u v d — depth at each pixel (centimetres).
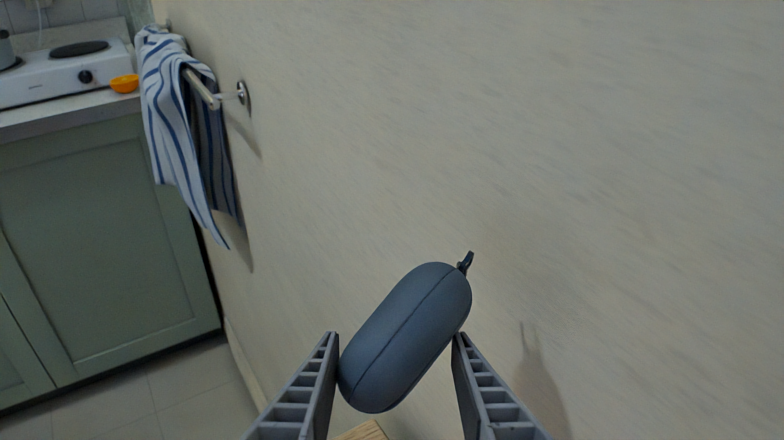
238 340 142.4
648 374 17.2
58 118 102.3
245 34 47.3
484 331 26.1
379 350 16.2
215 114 70.2
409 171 27.9
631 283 16.8
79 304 128.9
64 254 120.5
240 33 48.7
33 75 105.1
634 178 15.5
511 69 18.8
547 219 19.6
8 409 136.6
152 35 73.6
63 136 107.4
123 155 117.9
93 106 105.3
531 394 24.0
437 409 34.5
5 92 103.0
